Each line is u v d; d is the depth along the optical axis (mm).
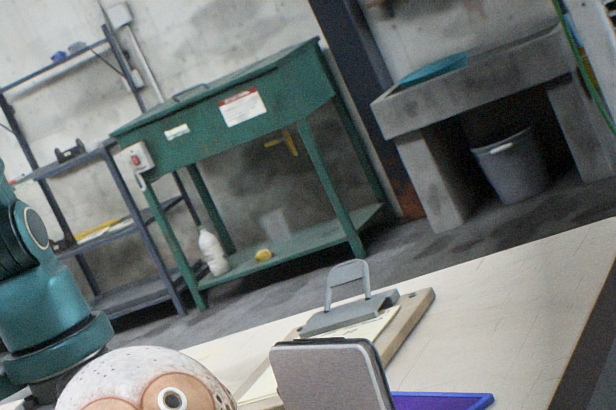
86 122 6585
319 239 5772
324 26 5657
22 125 6768
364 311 1200
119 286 6780
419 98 5170
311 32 5853
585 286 1052
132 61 6327
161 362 948
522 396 900
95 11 6309
